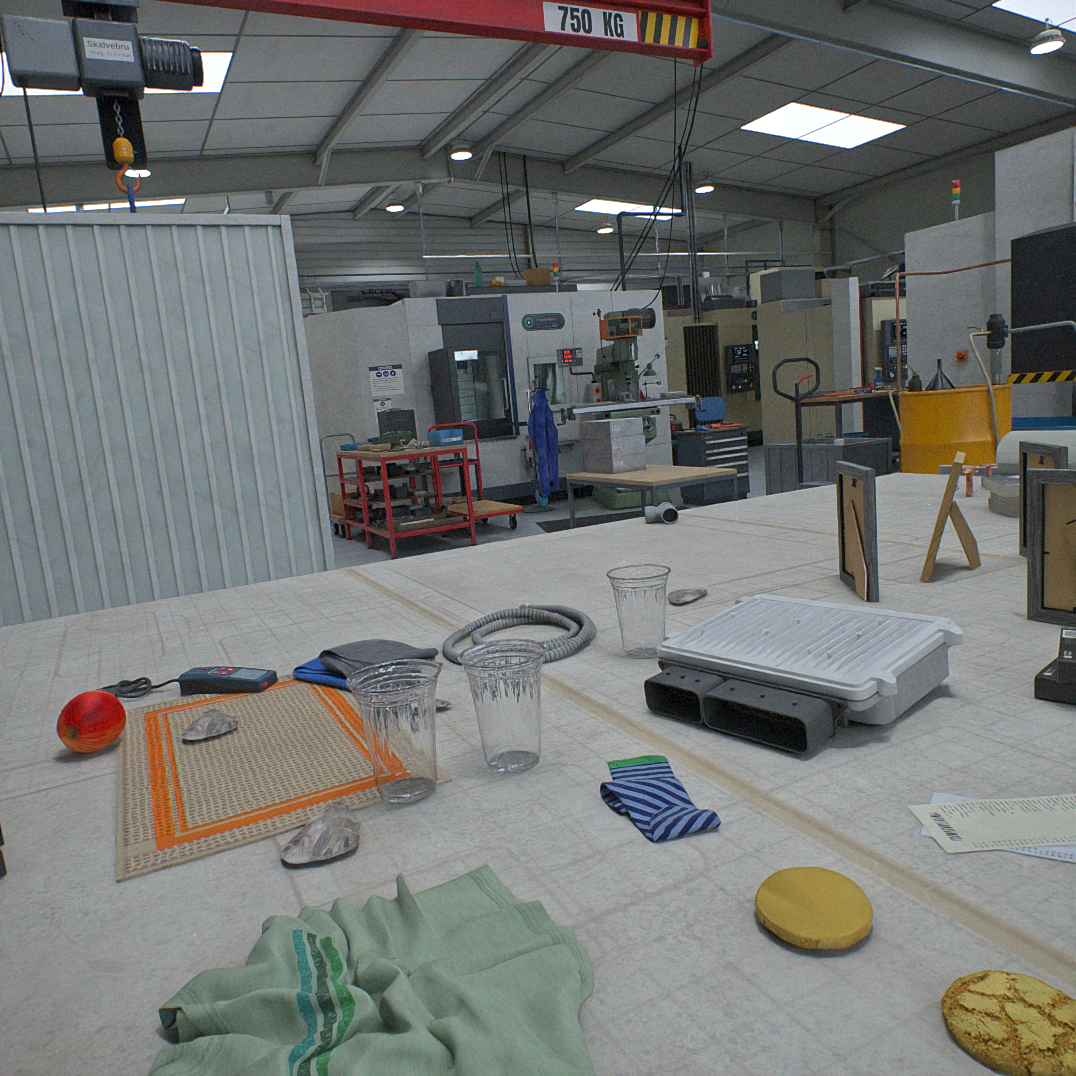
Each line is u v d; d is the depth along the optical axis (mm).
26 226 3015
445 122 11871
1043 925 580
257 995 539
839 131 12724
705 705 954
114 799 919
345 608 1725
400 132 11974
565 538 2319
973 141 13255
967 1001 499
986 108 11870
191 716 1152
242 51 8407
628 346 8390
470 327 8970
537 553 2135
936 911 605
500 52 9608
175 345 3269
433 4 3732
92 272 3121
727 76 10305
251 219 3331
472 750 961
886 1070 473
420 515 7372
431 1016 522
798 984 545
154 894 722
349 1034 518
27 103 3078
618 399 8525
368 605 1732
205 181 11601
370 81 9670
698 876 675
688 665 1030
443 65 9701
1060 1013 481
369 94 9699
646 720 1000
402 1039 489
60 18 7139
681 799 789
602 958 588
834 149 13535
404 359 8672
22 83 3059
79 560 3195
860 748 875
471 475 9104
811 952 574
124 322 3184
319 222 16186
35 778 997
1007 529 1897
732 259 19349
